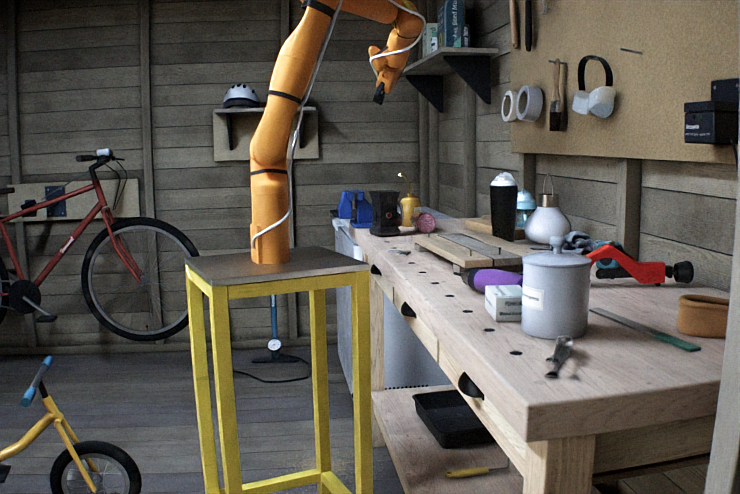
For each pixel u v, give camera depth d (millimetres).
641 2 1447
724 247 1299
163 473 2283
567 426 729
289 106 1527
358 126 3765
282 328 3874
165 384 3199
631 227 1643
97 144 3547
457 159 3367
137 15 3473
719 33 1173
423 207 3490
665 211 1524
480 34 2882
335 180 3792
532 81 2158
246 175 3708
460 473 1782
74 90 3480
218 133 3599
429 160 3781
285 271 1484
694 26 1252
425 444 2016
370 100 3753
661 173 1533
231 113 3430
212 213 3710
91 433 2592
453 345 1028
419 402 2277
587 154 1792
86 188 3091
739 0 569
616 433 809
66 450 1862
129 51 3498
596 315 1084
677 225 1474
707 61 1222
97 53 3470
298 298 3862
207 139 3643
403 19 1720
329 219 3820
